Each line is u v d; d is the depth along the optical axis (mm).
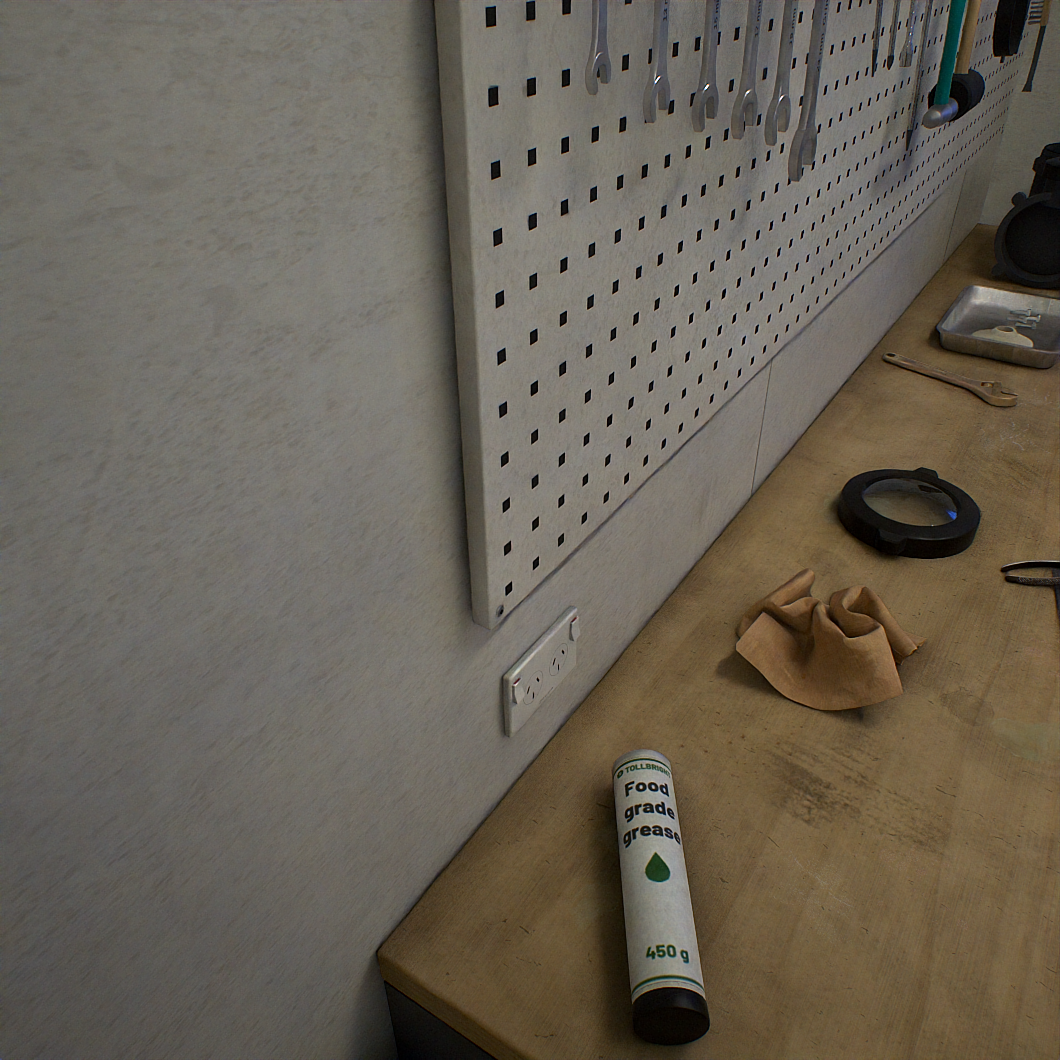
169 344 389
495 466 608
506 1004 683
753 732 906
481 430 580
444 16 451
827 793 842
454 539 638
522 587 699
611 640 977
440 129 494
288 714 538
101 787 433
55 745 403
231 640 478
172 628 440
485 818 836
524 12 486
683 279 781
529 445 639
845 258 1232
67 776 414
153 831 472
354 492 527
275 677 518
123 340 370
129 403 381
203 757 487
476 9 453
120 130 342
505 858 788
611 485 786
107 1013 485
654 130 652
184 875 503
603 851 793
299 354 456
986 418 1455
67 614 387
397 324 513
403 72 457
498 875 775
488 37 468
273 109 397
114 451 382
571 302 627
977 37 1529
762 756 880
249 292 417
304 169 422
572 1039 661
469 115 474
